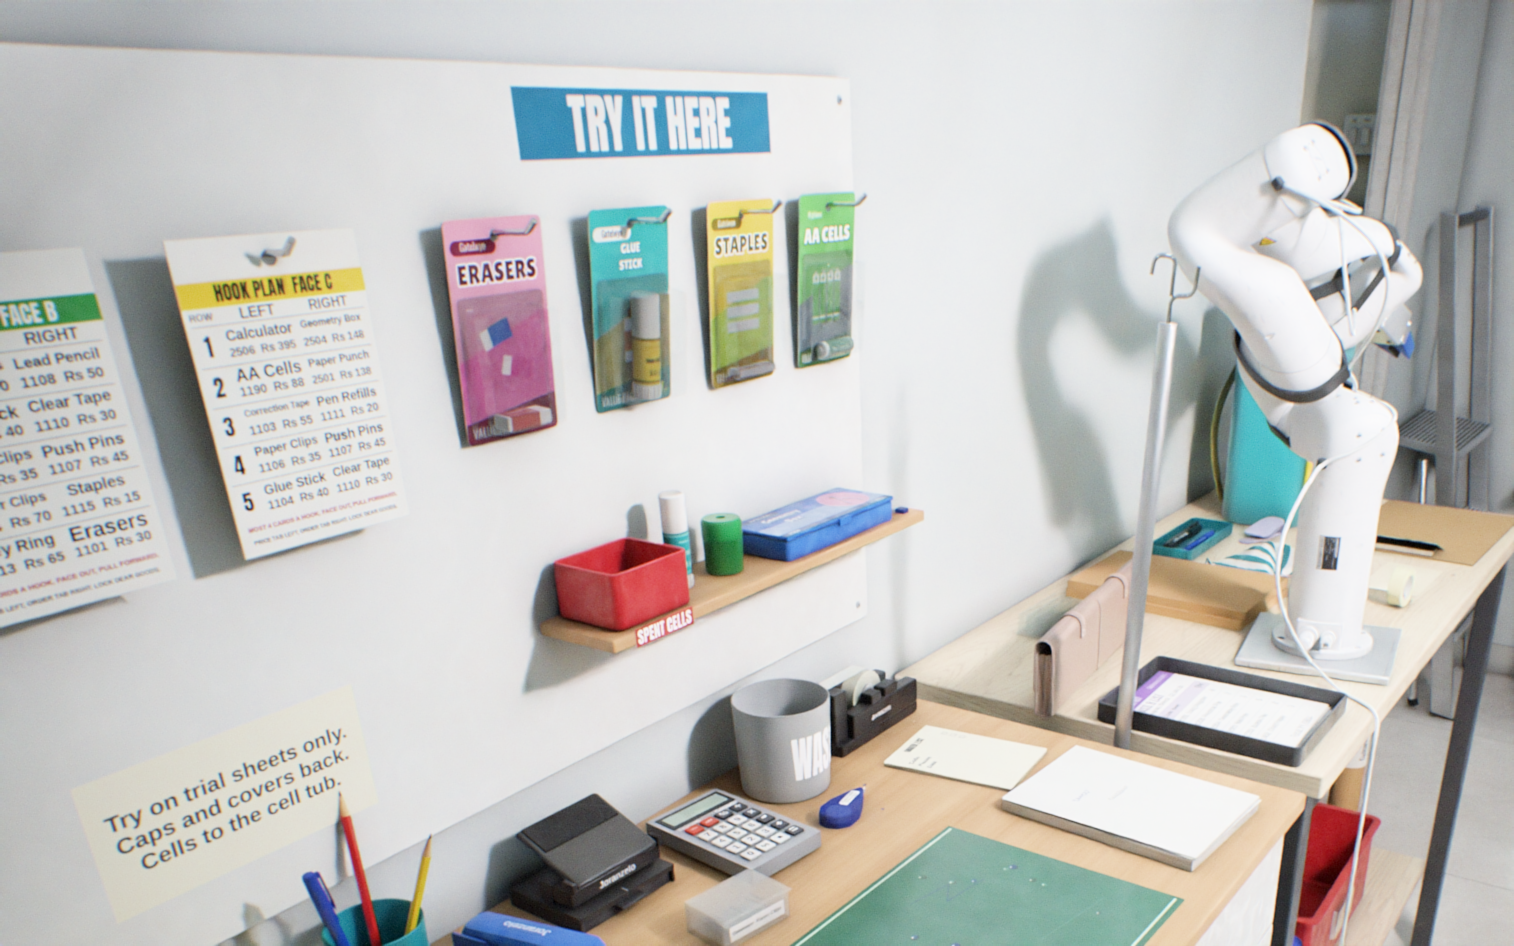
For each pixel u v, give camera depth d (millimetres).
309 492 848
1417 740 3519
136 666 815
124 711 815
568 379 1053
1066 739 1437
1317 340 1445
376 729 977
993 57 1480
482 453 999
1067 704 1524
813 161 1242
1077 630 1514
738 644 1321
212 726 867
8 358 686
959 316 1550
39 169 707
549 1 969
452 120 910
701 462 1210
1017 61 1524
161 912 868
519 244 961
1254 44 2098
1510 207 3451
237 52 780
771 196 1204
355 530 922
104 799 818
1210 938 1192
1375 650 1640
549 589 1089
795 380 1297
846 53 1265
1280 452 2114
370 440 877
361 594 939
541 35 970
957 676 1604
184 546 823
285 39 814
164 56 746
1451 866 2921
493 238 961
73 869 812
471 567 1016
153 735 835
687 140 1099
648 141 1064
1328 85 3571
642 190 1071
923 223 1442
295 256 803
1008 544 1793
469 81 914
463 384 957
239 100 787
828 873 1182
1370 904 2414
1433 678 3614
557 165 994
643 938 1090
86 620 783
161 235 767
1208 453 2364
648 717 1232
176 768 852
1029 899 1136
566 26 987
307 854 952
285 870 940
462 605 1017
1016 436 1739
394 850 1018
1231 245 1433
